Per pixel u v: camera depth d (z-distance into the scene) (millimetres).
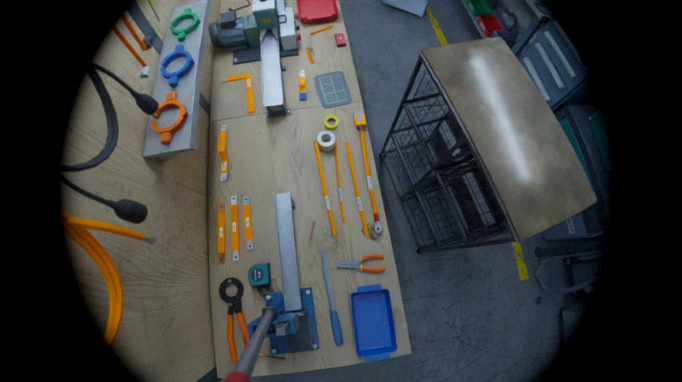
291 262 780
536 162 769
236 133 980
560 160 773
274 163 943
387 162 1897
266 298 791
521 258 1684
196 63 656
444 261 1683
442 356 1501
